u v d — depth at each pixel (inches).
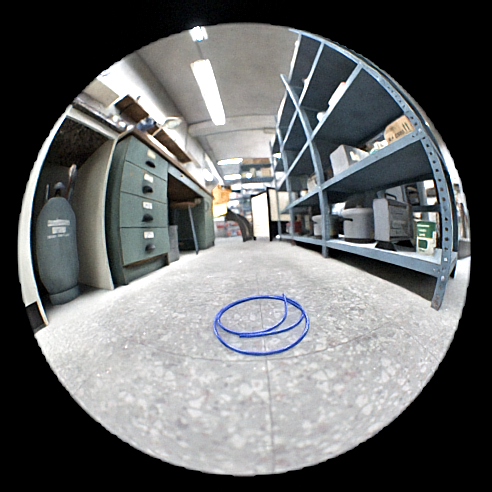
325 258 33.54
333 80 11.16
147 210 28.35
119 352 5.88
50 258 5.86
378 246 15.98
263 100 66.23
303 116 27.98
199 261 43.33
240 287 20.62
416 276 10.59
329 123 20.93
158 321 11.48
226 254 54.06
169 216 75.86
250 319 12.31
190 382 5.26
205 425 2.46
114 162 17.84
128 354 6.09
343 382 3.85
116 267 20.69
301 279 21.36
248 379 5.75
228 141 127.84
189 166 141.54
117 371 4.03
